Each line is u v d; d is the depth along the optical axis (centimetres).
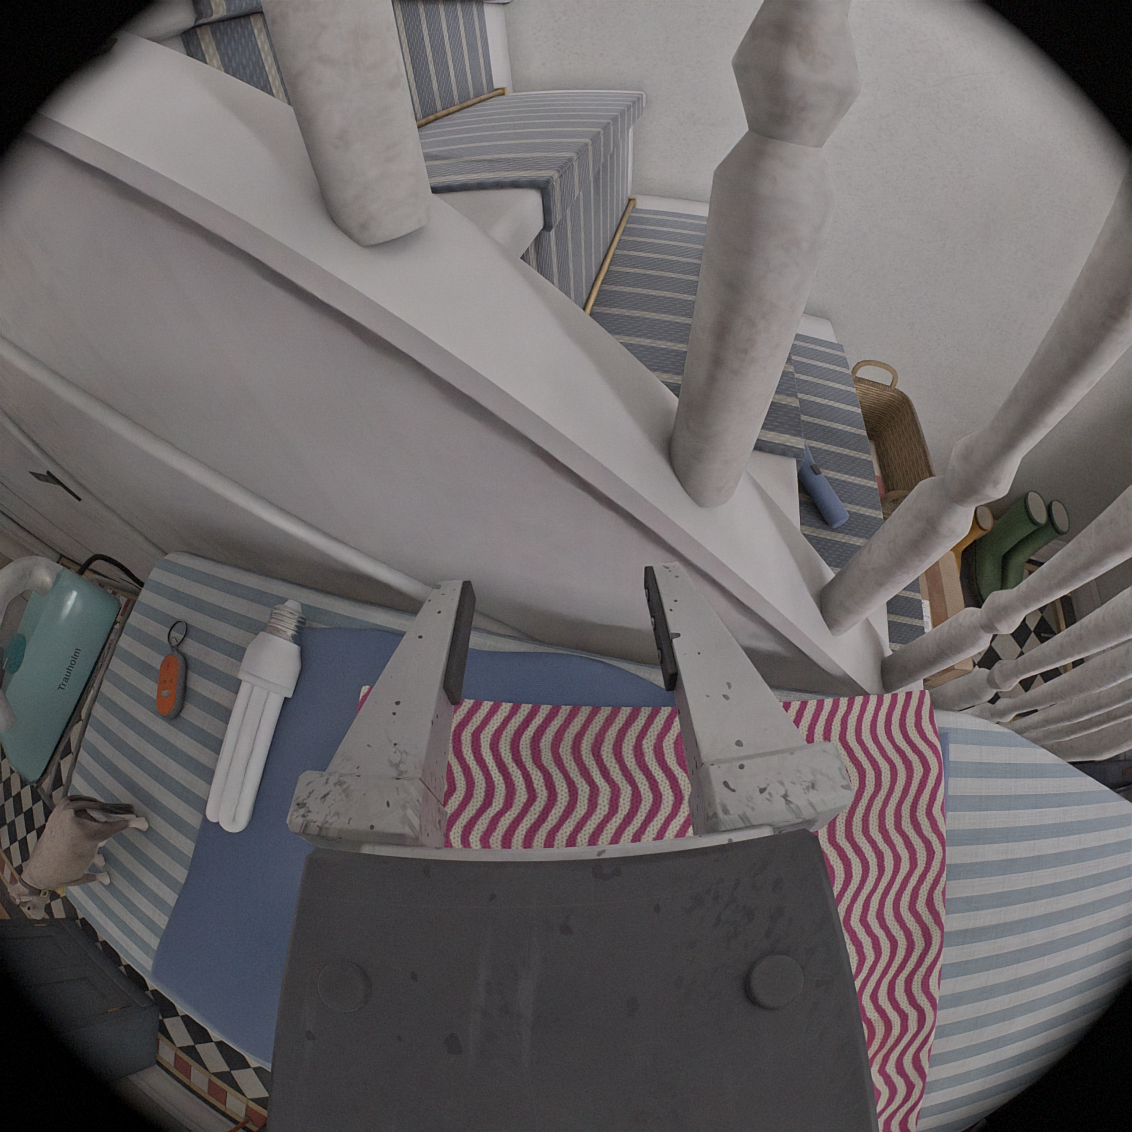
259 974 18.5
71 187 6.9
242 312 12.8
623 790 24.5
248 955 19.1
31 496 55.9
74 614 27.6
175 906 19.8
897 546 18.0
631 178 69.1
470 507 21.9
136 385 17.5
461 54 38.9
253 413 18.3
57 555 145.3
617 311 49.3
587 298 50.3
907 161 49.0
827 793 5.9
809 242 8.4
